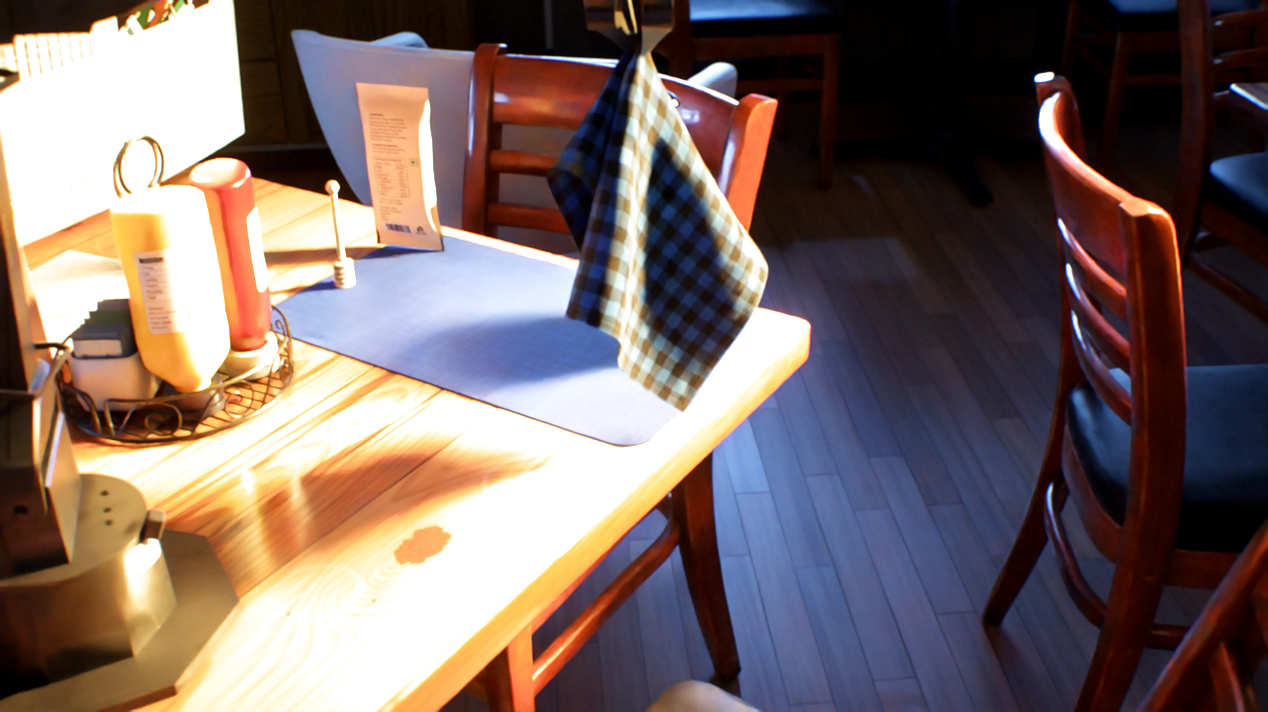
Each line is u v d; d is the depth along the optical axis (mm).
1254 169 2343
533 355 1196
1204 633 909
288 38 3418
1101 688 1544
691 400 1073
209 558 930
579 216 979
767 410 2554
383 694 824
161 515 841
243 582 921
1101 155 3477
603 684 1906
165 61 1056
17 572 799
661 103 949
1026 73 4144
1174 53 4159
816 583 2099
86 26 657
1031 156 3723
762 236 3258
